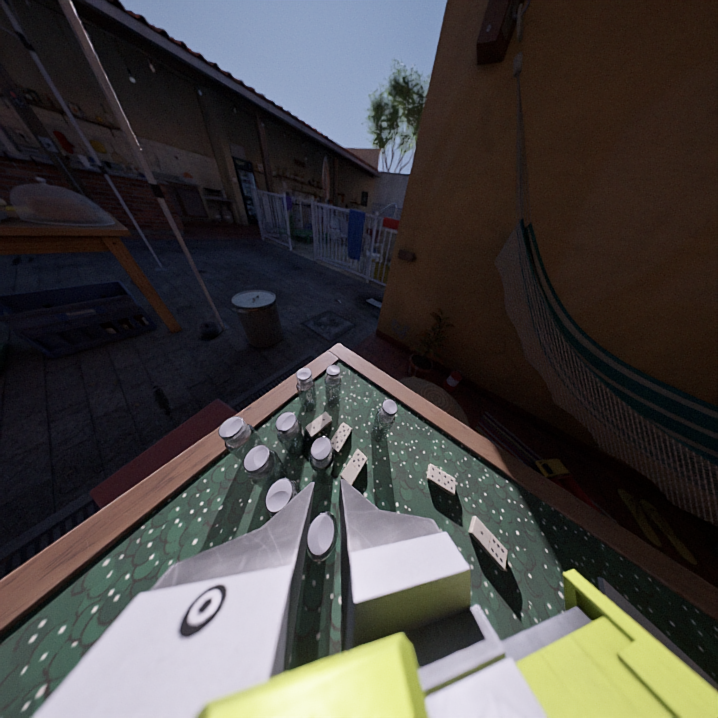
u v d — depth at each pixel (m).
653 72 0.544
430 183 1.017
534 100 0.693
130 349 1.178
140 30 2.065
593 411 0.621
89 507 0.615
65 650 0.130
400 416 0.352
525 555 0.222
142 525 0.185
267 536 0.056
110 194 2.693
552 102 0.672
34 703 0.115
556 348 0.629
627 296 0.779
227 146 4.650
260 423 0.291
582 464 1.116
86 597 0.148
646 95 0.566
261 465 0.172
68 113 1.377
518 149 0.647
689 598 0.213
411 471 0.277
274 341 1.457
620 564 0.230
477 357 1.331
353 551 0.052
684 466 0.444
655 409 0.703
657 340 0.784
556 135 0.701
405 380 0.822
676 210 0.624
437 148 0.930
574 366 0.593
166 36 2.283
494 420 1.266
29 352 1.024
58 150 2.143
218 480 0.226
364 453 0.286
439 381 1.497
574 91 0.636
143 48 2.314
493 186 0.873
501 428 1.221
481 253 1.027
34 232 0.764
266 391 1.121
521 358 1.154
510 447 1.117
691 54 0.504
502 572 0.207
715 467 0.411
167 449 0.458
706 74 0.504
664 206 0.634
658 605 0.206
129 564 0.165
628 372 0.766
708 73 0.502
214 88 2.953
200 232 4.016
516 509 0.260
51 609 0.141
